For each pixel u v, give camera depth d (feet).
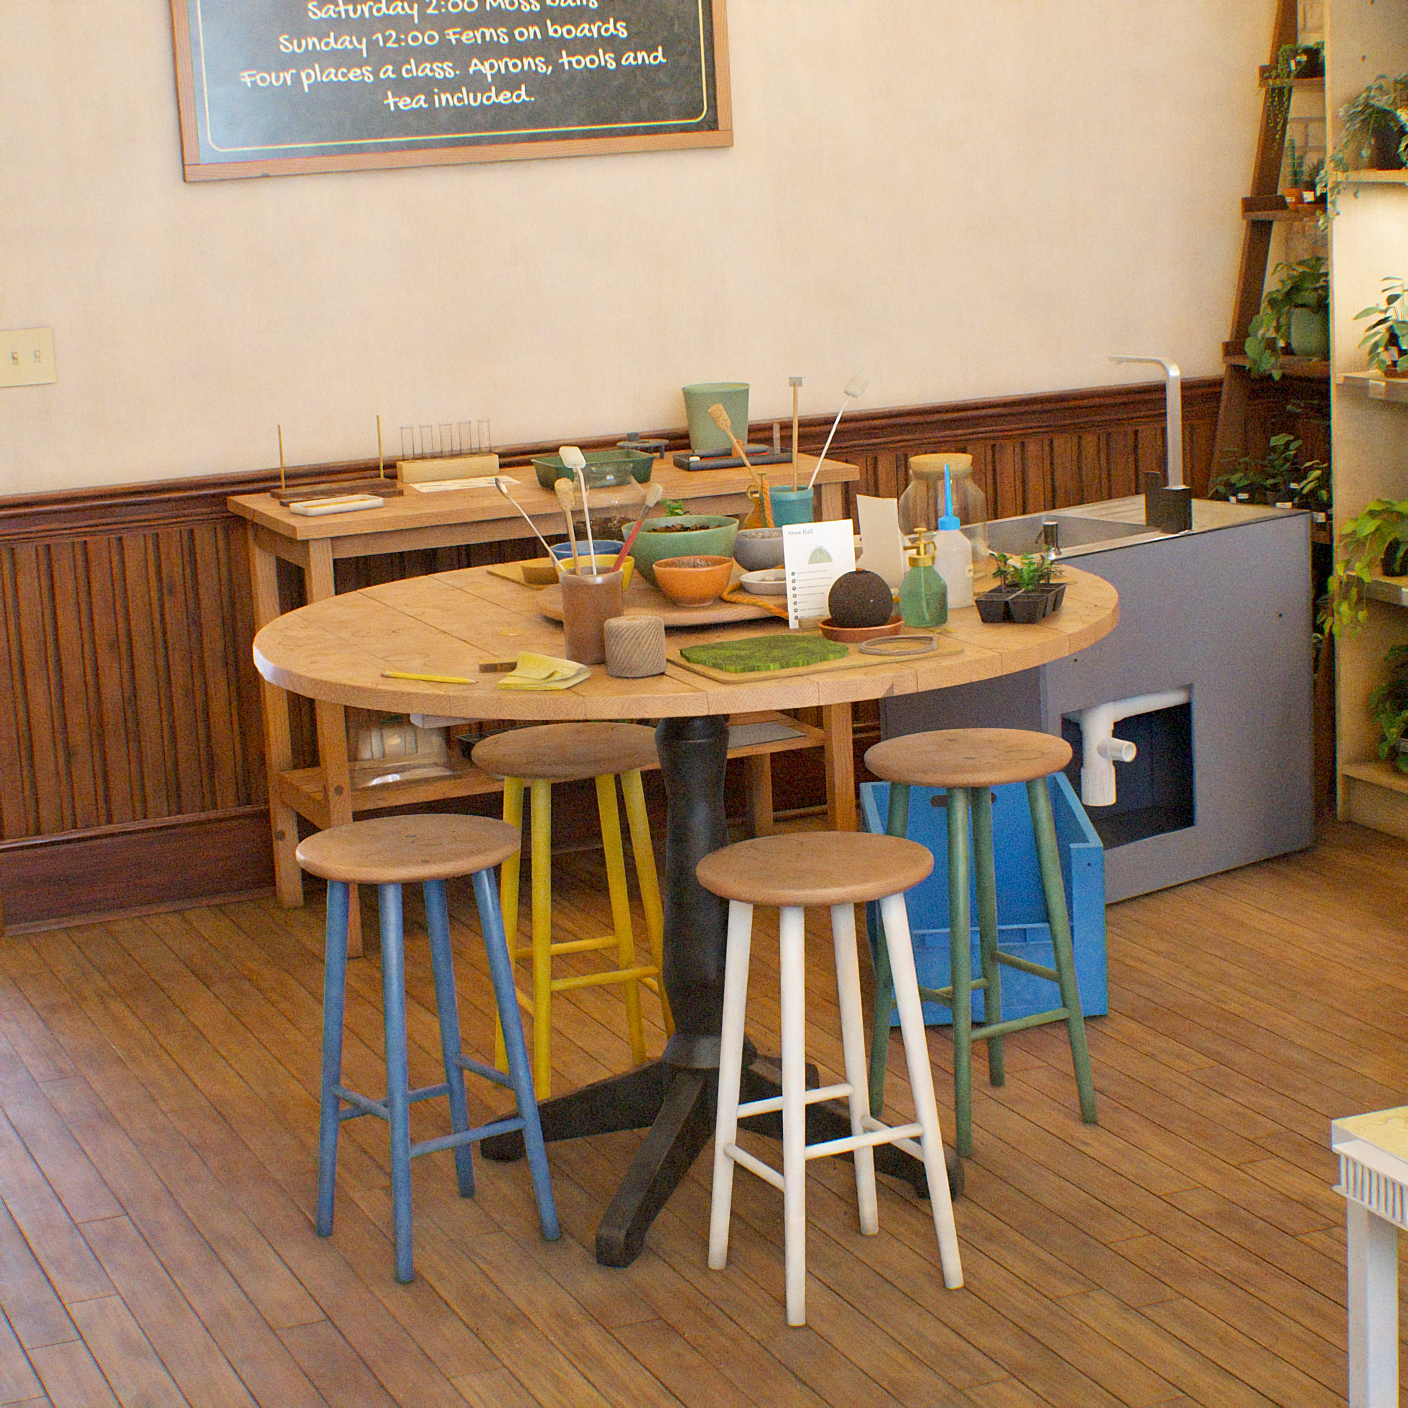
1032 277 23.937
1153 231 24.267
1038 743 16.447
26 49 20.844
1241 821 21.531
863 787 20.013
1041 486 24.204
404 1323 14.462
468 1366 13.935
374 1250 15.397
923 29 23.265
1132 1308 14.182
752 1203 15.754
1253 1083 17.142
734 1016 14.586
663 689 13.630
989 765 15.995
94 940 21.406
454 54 21.923
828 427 23.382
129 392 21.476
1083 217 24.019
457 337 22.295
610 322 22.711
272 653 15.037
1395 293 22.192
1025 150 23.742
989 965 17.119
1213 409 24.640
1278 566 21.448
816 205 23.170
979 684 20.627
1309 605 21.694
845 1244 15.133
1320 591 24.188
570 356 22.637
